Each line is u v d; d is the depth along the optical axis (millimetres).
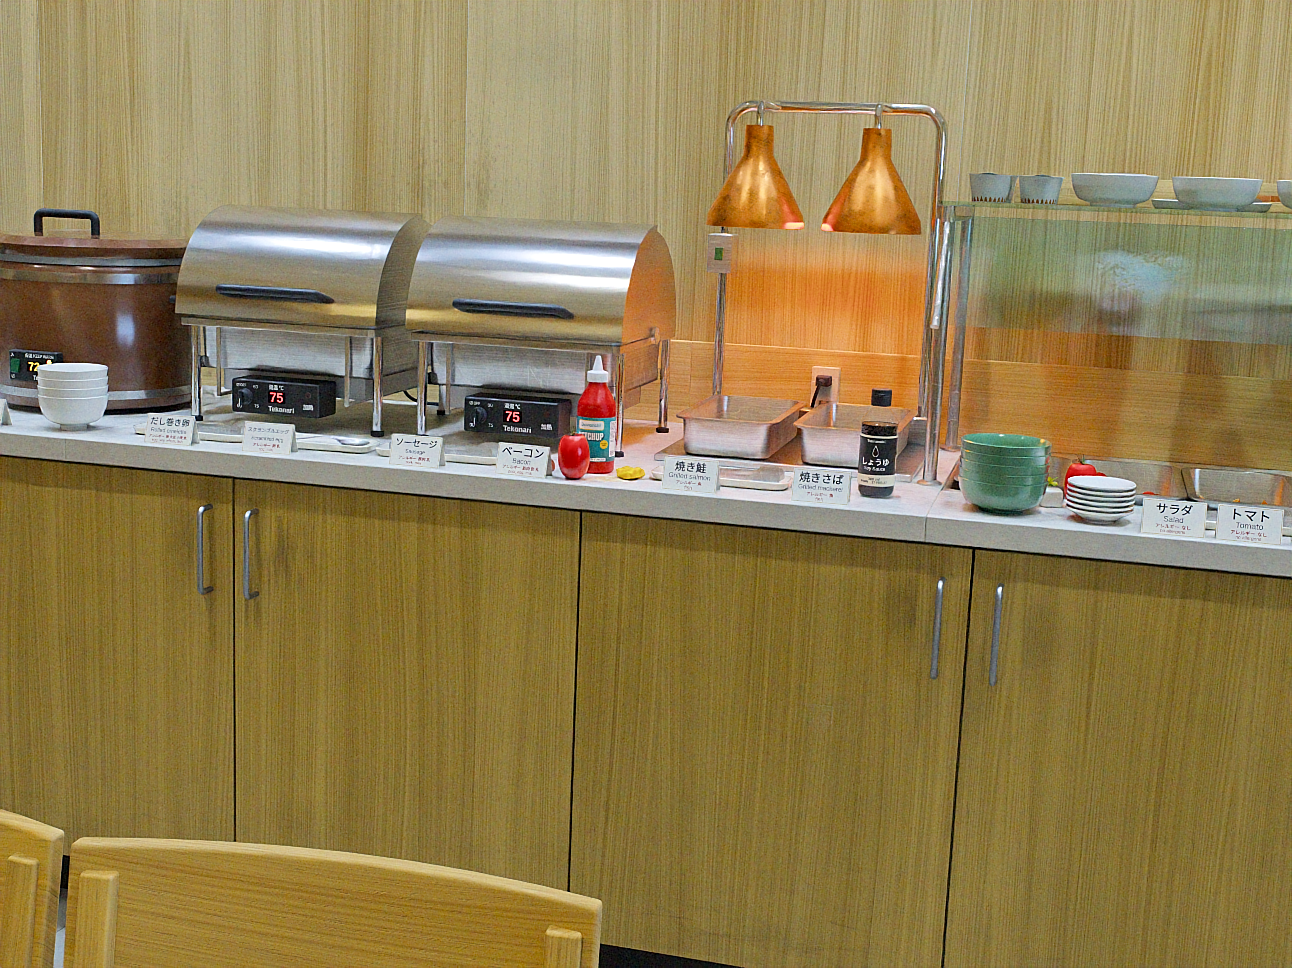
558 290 2724
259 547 2701
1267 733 2312
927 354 2927
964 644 2409
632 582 2534
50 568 2818
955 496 2527
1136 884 2397
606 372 2591
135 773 2839
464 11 3181
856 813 2496
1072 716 2383
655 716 2560
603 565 2542
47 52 3440
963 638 2408
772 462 2699
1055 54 2902
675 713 2550
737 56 3053
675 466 2494
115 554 2778
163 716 2805
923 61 2964
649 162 3131
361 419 3064
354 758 2717
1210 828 2355
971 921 2474
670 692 2546
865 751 2476
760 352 3109
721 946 2592
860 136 3016
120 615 2795
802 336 3105
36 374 2950
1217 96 2841
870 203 2689
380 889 1253
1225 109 2841
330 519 2657
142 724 2819
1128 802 2381
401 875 1249
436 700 2659
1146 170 2892
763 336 3125
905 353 3058
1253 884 2352
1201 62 2840
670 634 2531
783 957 2567
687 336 3166
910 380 3041
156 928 1274
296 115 3311
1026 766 2413
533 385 2786
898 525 2384
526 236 2803
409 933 1248
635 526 2518
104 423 2901
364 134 3278
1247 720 2317
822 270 3074
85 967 1264
